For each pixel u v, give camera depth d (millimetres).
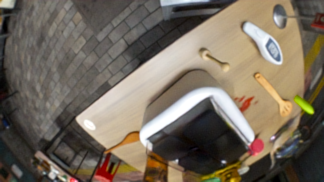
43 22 946
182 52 244
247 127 199
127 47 1004
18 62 1194
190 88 193
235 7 198
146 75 268
